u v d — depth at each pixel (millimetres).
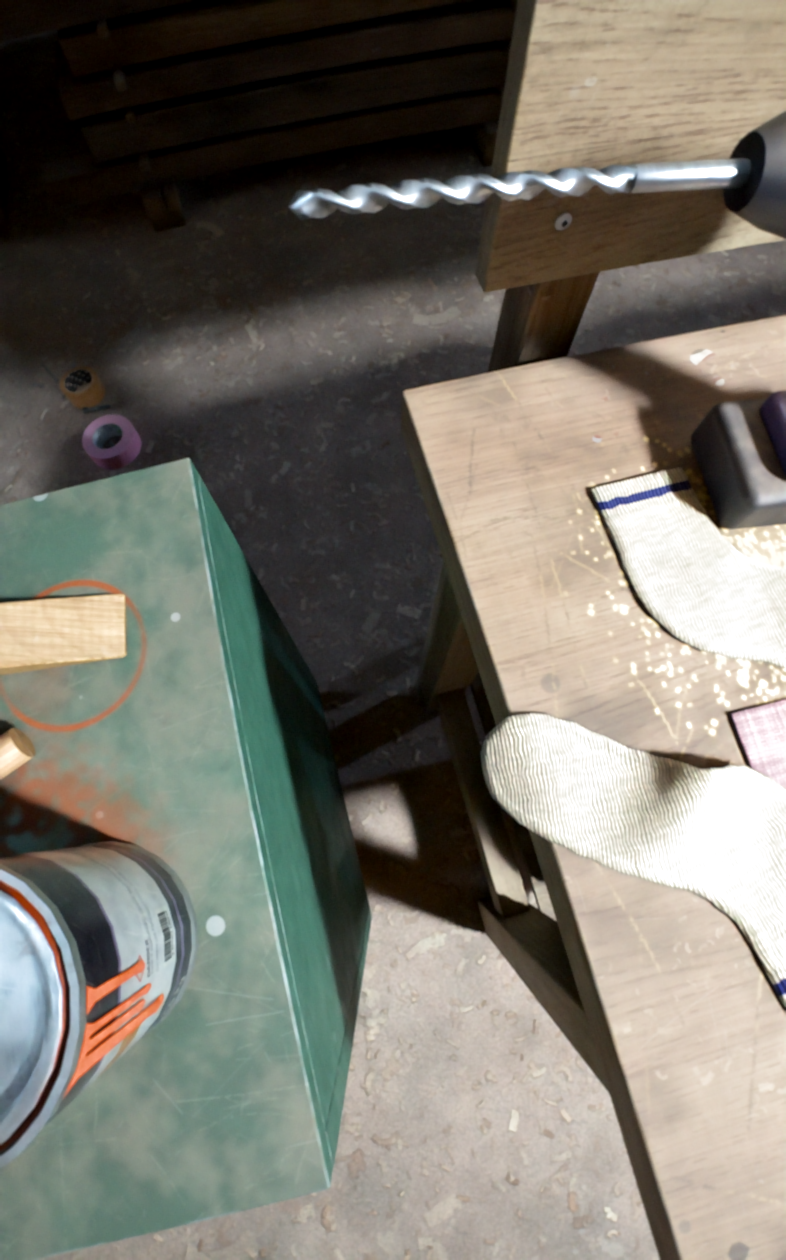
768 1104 263
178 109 1396
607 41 218
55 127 1551
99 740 346
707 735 319
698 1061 270
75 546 387
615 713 324
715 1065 269
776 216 172
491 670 341
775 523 348
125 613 370
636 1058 271
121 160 1493
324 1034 359
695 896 293
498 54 1448
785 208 169
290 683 685
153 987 253
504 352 440
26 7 1139
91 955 207
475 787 939
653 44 222
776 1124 260
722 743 317
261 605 601
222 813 332
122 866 279
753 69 240
